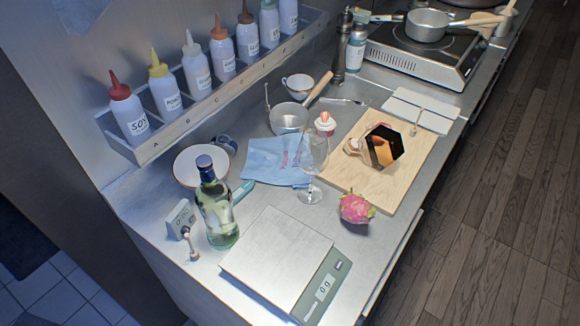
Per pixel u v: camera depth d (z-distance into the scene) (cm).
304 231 82.0
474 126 245.9
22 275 171.9
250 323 72.4
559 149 230.7
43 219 74.0
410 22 128.3
